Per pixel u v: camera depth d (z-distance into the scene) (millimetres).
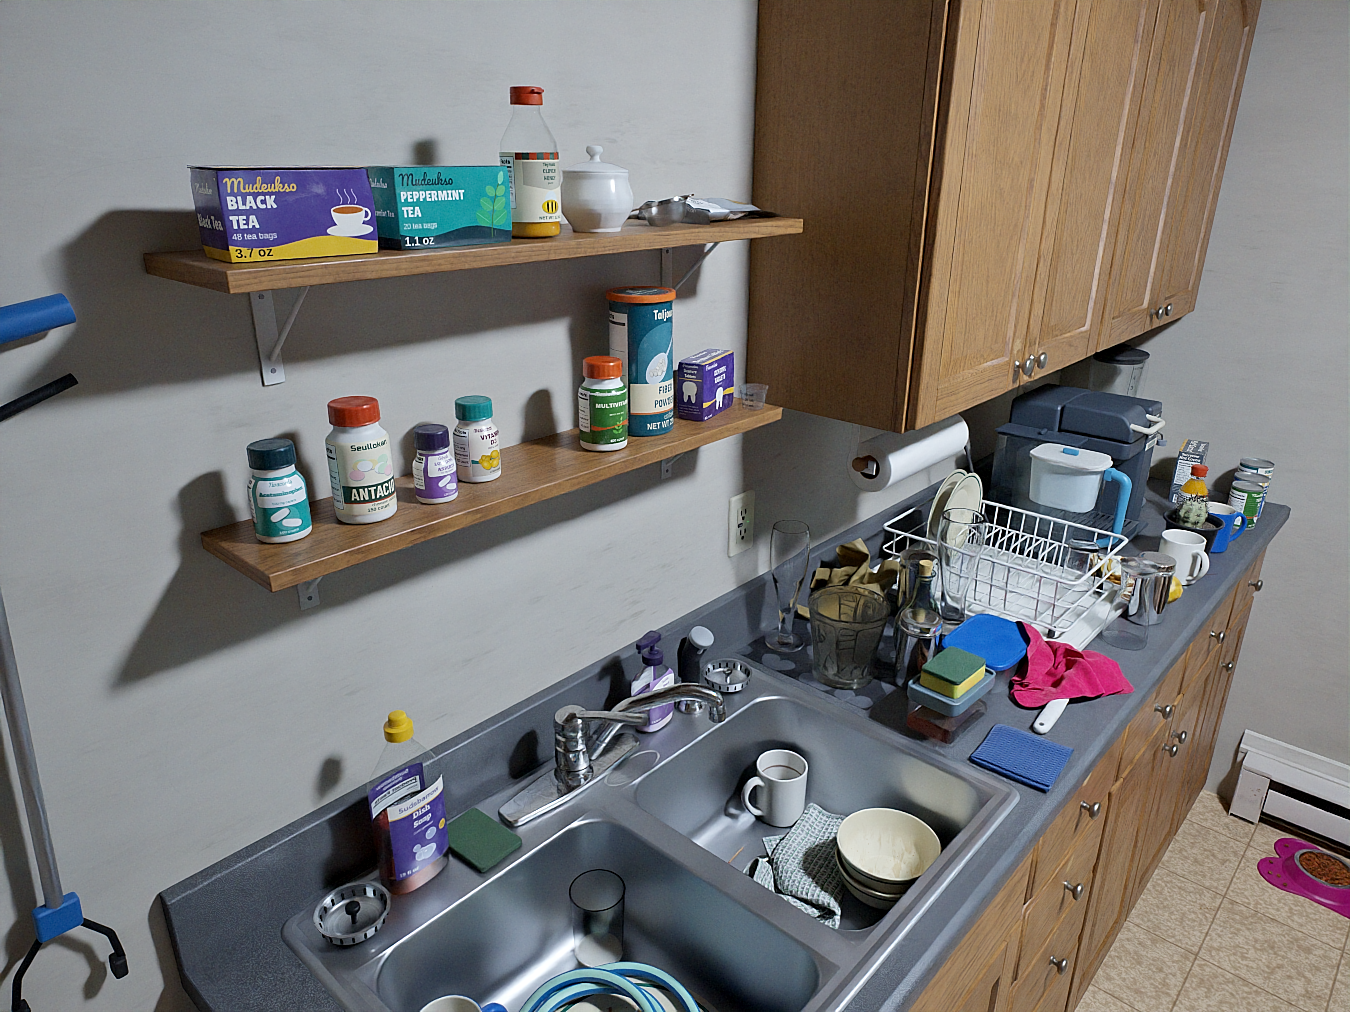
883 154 1293
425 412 1109
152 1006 1041
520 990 1213
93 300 824
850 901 1367
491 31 1049
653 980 1187
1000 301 1493
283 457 894
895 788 1437
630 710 1278
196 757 1004
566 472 1121
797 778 1479
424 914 1107
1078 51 1469
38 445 821
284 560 881
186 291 878
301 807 1120
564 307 1230
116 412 860
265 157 901
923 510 2182
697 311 1432
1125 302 1971
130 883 985
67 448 838
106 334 838
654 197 1303
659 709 1433
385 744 1191
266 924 1096
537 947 1247
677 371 1316
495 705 1320
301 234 805
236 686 1017
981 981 1291
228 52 855
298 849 1106
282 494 898
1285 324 2302
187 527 934
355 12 931
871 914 1344
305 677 1079
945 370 1419
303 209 801
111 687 919
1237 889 2386
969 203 1330
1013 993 1466
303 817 1121
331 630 1088
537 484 1081
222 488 951
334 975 1025
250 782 1060
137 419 875
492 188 933
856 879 1322
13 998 900
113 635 908
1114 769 1613
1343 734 2465
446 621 1214
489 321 1145
